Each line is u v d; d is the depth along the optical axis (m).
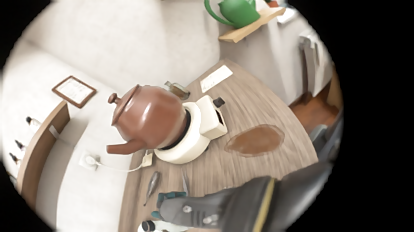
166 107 0.198
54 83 0.335
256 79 0.207
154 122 0.186
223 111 0.263
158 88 0.221
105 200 0.252
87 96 0.455
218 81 0.346
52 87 0.320
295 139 0.081
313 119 0.281
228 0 0.117
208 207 0.050
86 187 0.241
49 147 0.205
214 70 0.410
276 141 0.113
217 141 0.228
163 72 0.524
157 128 0.190
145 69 0.514
